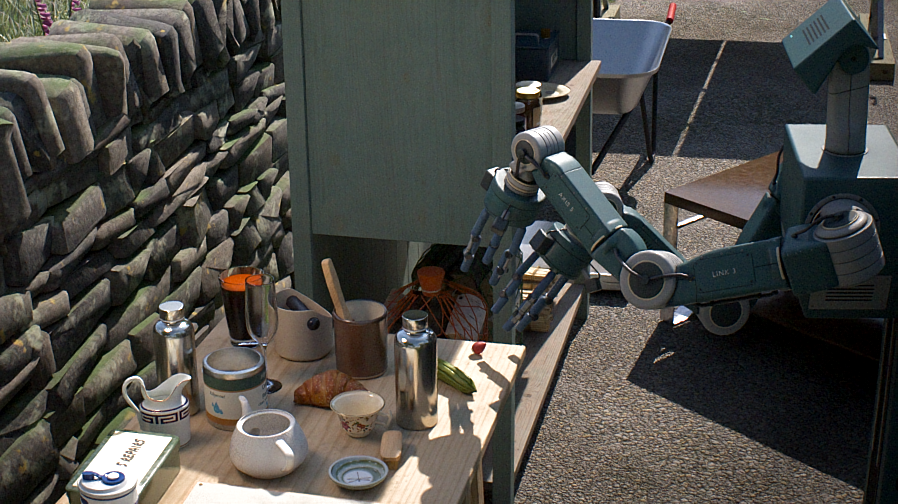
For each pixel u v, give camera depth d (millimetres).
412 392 2413
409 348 2394
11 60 3661
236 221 4455
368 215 3313
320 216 3351
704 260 2281
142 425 2393
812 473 3572
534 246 2626
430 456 2345
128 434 2329
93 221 3626
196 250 4160
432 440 2397
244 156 4613
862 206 2236
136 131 3929
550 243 2622
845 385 4020
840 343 3940
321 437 2422
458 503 2204
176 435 2387
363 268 3846
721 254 2268
